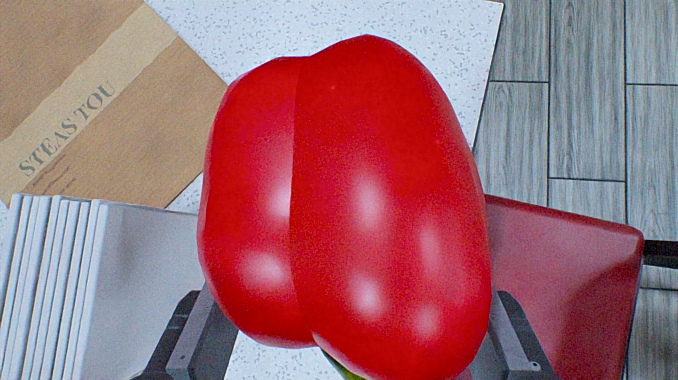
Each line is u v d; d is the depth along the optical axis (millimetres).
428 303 73
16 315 194
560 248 587
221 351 117
